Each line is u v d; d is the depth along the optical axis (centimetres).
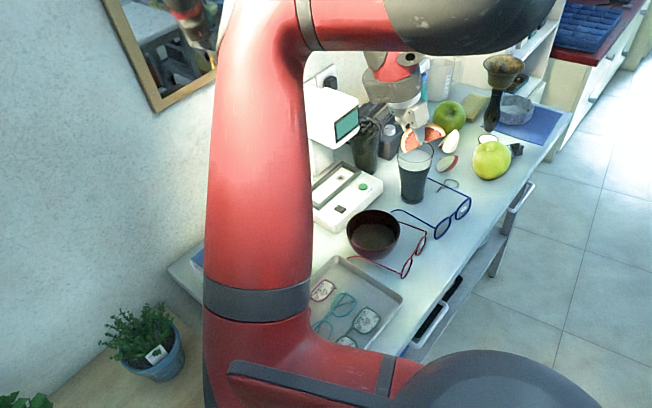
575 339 161.5
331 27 31.9
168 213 94.8
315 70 112.6
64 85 67.5
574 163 227.1
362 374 37.8
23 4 59.1
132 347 79.0
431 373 15.2
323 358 39.5
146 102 79.4
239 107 33.4
